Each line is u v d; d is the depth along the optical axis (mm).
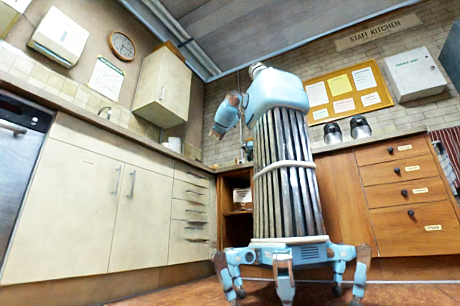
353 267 1264
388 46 2167
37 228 760
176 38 2969
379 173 1326
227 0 2588
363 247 803
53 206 826
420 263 1114
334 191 1423
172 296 1109
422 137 1273
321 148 1532
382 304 824
